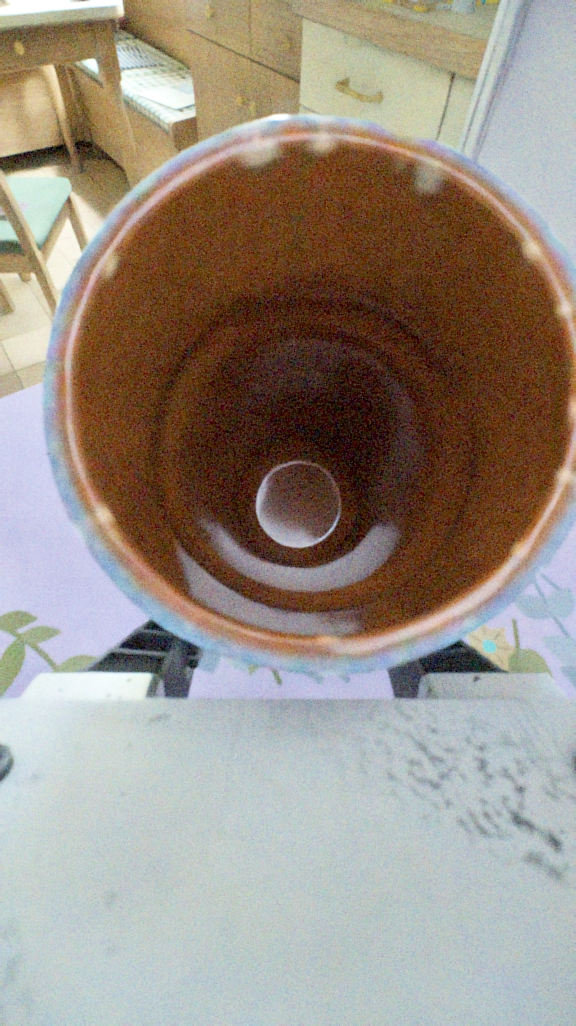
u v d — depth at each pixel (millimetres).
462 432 90
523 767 52
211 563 92
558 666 263
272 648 54
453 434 92
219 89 1376
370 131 56
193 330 81
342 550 178
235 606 65
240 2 1138
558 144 417
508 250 58
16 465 336
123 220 55
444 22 646
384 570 96
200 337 84
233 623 54
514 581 54
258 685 253
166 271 65
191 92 1763
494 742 55
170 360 81
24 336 1617
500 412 72
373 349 100
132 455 73
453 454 93
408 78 711
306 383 136
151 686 80
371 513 171
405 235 67
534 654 267
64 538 302
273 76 1163
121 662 97
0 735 57
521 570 54
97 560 55
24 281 1809
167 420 92
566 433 55
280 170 59
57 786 50
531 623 277
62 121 2193
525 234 55
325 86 852
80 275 55
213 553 96
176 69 1953
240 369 109
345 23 736
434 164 55
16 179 1328
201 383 98
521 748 54
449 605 54
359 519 196
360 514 197
